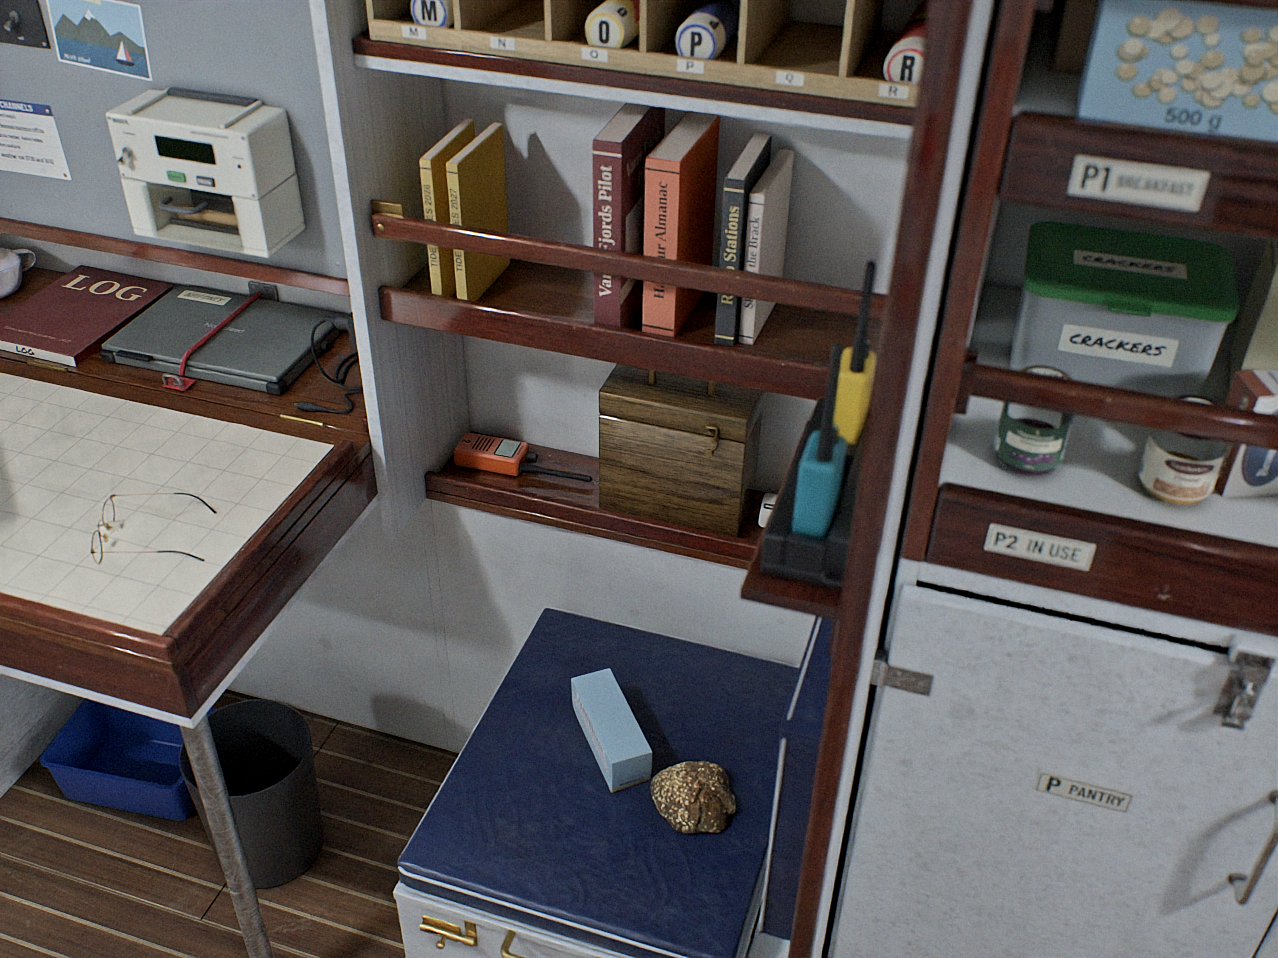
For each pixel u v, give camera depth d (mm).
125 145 1555
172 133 1521
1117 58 1076
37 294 2096
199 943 2050
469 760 1765
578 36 1496
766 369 1571
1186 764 1314
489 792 1721
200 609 1484
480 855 1638
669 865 1630
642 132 1566
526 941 1622
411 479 1927
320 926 2078
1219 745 1286
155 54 1574
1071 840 1432
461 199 1619
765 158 1608
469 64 1476
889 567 1285
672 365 1612
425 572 2117
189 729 1569
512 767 1756
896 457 985
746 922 1570
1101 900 1472
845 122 1374
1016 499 1230
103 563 1583
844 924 1654
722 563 1873
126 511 1667
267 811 2008
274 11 1486
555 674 1901
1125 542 1202
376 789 2307
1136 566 1214
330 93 1503
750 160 1557
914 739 1419
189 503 1684
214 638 1523
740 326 1638
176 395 1902
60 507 1672
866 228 1683
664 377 1853
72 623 1465
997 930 1562
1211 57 1056
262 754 2199
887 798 1489
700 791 1681
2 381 1920
